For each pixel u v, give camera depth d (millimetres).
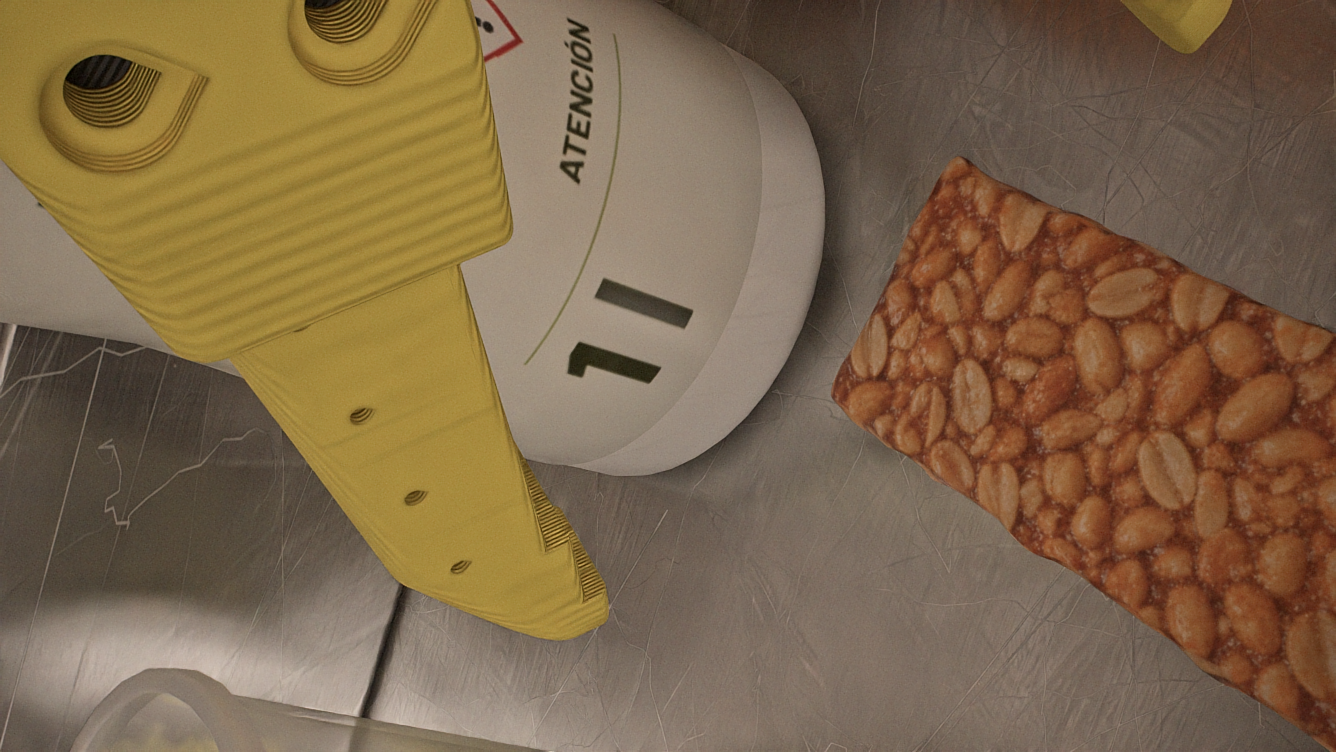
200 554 289
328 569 310
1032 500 193
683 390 235
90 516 272
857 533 233
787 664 239
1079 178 212
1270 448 170
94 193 55
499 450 98
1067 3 219
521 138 196
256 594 300
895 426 211
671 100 216
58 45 50
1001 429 198
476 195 67
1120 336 187
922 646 220
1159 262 185
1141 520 181
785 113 243
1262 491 170
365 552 315
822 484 240
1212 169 197
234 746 177
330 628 315
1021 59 223
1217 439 175
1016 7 226
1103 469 186
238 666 303
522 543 108
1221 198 195
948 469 205
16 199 161
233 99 55
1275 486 169
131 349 267
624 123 208
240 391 284
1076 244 194
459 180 65
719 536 256
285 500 298
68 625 275
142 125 56
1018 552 210
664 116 214
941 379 207
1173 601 177
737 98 231
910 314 213
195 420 279
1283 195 189
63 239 169
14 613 268
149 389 271
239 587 297
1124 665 195
